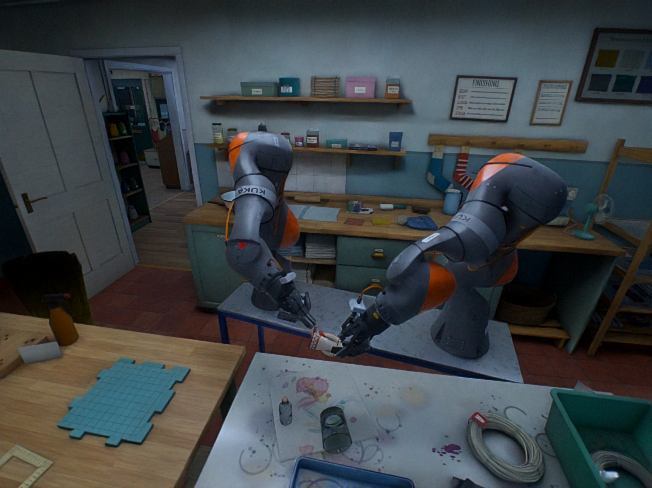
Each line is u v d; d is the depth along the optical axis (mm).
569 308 2412
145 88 7810
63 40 2542
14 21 2530
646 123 2185
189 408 985
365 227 2220
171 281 3213
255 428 952
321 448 899
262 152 1080
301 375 1137
